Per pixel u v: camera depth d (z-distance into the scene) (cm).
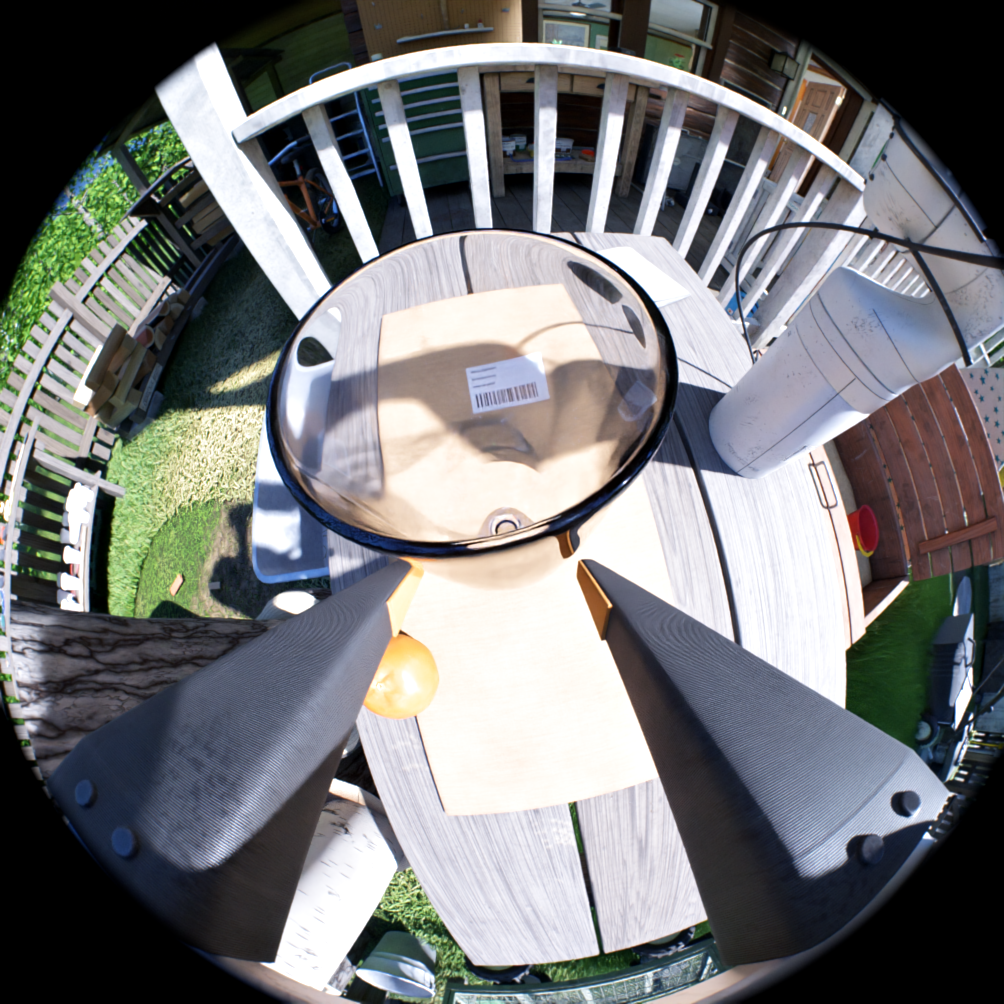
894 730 42.5
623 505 24.7
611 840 16.9
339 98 121.3
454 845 17.1
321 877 13.6
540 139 30.3
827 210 31.4
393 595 7.2
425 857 16.5
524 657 21.8
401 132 24.9
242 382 101.4
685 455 26.2
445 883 15.4
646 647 5.3
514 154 114.2
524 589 23.2
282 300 115.6
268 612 38.5
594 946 10.4
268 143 116.6
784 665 20.5
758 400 19.0
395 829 17.5
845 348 10.0
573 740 19.8
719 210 134.2
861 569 67.1
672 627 5.8
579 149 122.4
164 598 79.2
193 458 96.3
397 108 20.1
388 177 109.7
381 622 6.4
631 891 14.1
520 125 110.3
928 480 40.7
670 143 28.3
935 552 37.9
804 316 12.5
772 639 21.3
